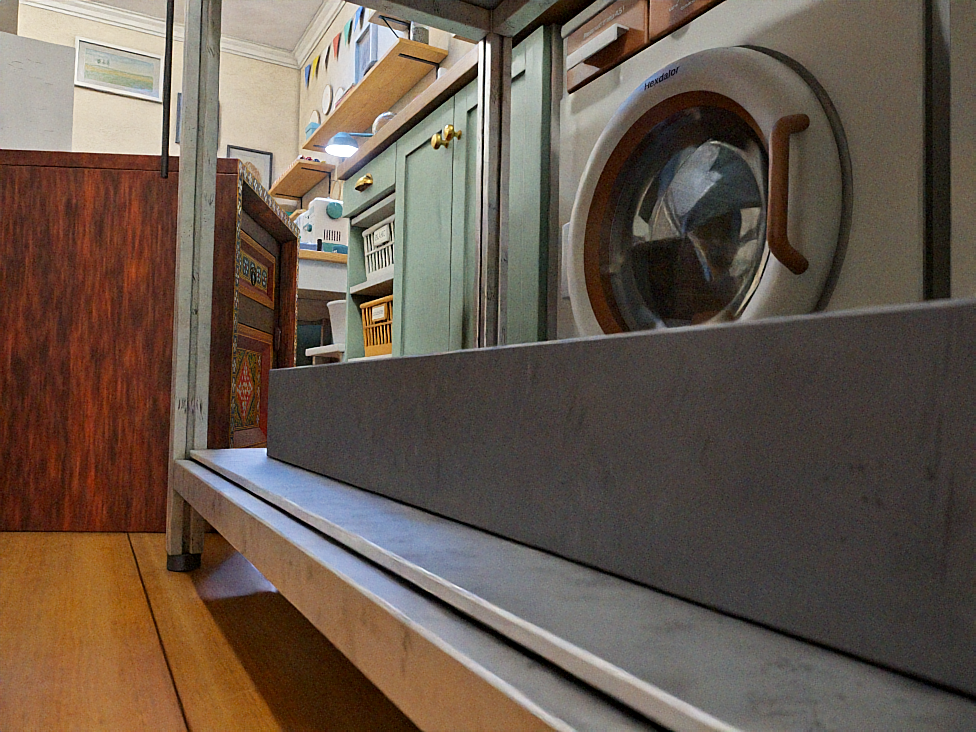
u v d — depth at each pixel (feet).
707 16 3.042
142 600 2.545
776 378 0.766
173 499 2.944
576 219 3.544
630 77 3.466
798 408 0.741
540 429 1.147
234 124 16.230
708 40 3.033
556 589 0.915
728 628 0.771
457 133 4.845
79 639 2.135
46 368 3.754
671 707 0.584
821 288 2.484
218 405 3.801
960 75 2.144
